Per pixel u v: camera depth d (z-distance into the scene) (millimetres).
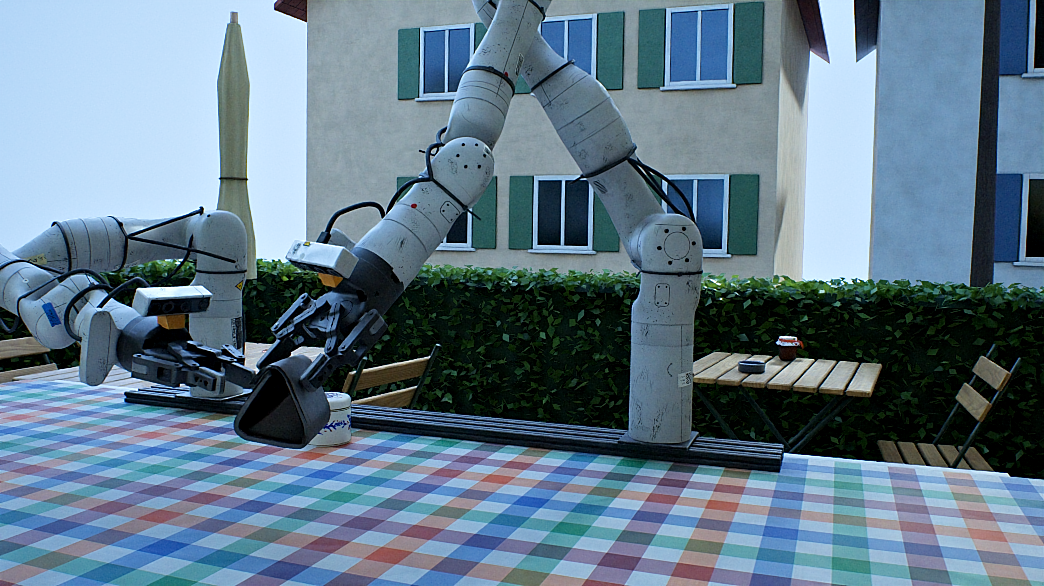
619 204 1264
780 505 1038
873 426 3864
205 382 928
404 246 959
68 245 1335
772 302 3996
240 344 1546
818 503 1047
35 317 1066
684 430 1246
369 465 1188
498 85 1079
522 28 1117
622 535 928
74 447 1245
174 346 973
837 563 853
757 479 1150
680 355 1231
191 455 1219
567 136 1211
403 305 4708
